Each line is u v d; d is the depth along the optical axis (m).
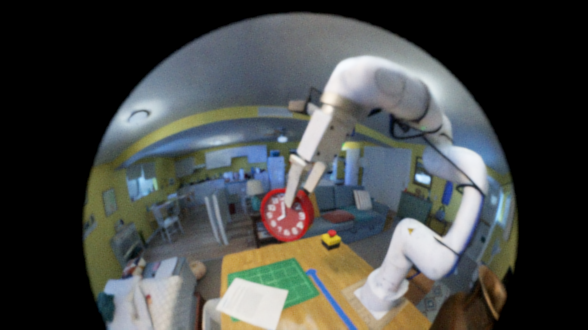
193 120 1.141
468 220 0.087
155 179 2.302
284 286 0.435
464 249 0.095
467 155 0.066
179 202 4.064
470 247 1.617
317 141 0.164
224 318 0.302
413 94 0.053
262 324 0.305
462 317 0.062
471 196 0.077
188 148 2.953
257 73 0.630
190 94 0.559
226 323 0.288
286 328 0.300
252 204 1.911
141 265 0.733
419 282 0.852
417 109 0.069
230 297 0.373
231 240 2.261
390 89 0.060
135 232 1.324
